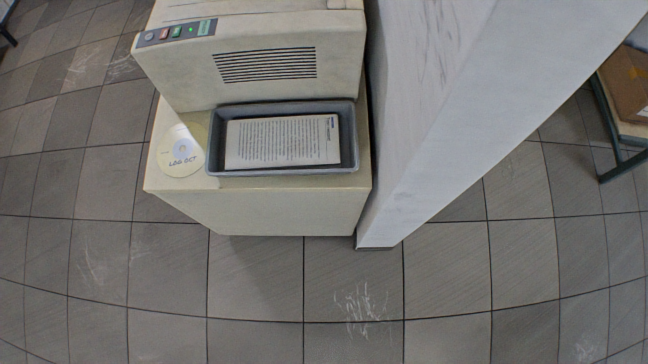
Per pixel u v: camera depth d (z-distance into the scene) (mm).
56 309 1134
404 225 774
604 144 1279
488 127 307
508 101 258
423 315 1117
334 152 621
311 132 634
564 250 1151
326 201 728
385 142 563
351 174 633
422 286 1145
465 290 1134
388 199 561
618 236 1149
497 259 1159
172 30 470
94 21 1594
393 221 729
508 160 1266
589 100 1350
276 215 856
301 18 465
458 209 1218
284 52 507
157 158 653
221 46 483
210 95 616
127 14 1580
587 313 1066
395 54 446
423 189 506
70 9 1669
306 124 638
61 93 1447
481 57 207
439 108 282
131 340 1106
